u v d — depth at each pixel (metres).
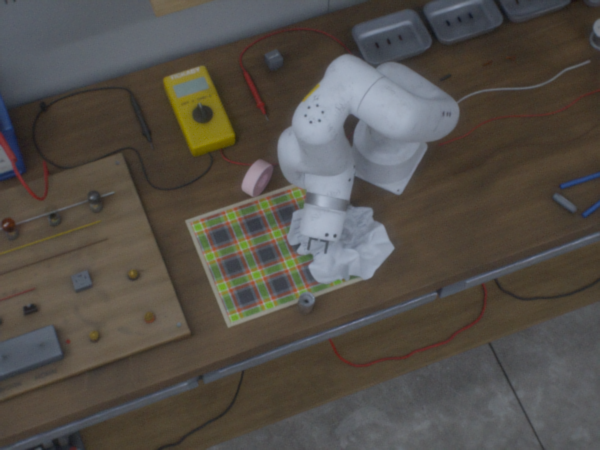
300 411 2.813
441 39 2.422
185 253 2.212
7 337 2.096
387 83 1.885
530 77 2.427
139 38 2.345
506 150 2.340
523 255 2.252
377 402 3.029
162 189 2.274
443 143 2.341
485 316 2.934
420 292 2.208
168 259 2.205
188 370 2.099
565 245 2.337
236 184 2.287
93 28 2.268
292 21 2.491
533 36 2.479
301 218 2.237
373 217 2.259
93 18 2.244
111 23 2.276
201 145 2.285
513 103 2.395
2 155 2.209
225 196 2.273
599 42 2.453
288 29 2.467
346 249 2.185
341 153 1.978
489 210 2.273
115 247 2.187
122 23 2.288
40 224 2.207
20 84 2.323
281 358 2.866
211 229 2.234
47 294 2.138
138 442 2.756
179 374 2.096
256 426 2.783
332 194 2.091
